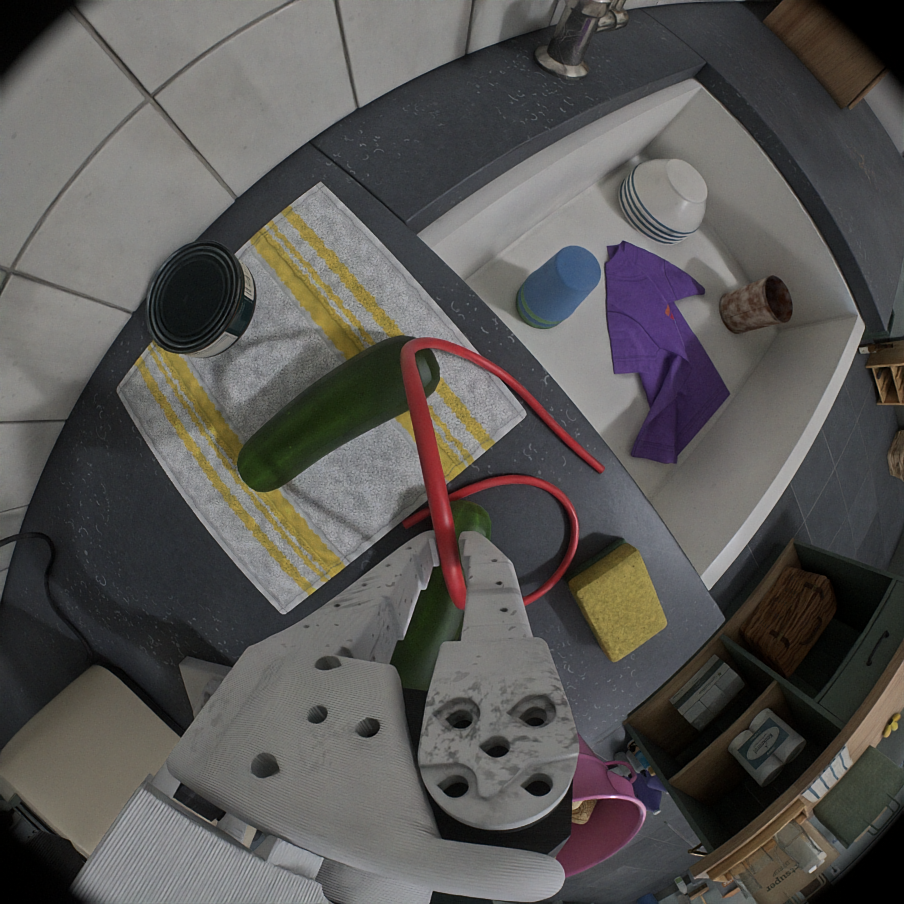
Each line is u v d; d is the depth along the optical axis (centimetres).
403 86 23.2
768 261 42.6
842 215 26.9
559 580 27.5
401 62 20.2
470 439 25.7
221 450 24.6
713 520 36.9
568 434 26.0
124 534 24.9
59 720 15.2
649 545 27.8
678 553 28.1
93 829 9.9
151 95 10.2
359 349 24.8
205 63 10.7
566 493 26.9
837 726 51.1
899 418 133.4
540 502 26.8
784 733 68.4
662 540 27.8
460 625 23.2
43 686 25.2
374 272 24.4
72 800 10.4
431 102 23.6
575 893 155.4
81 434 23.8
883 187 27.3
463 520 22.6
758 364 50.2
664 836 152.2
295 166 23.4
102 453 24.2
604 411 49.8
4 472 18.1
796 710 79.0
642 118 29.5
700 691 112.0
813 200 28.0
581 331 48.6
